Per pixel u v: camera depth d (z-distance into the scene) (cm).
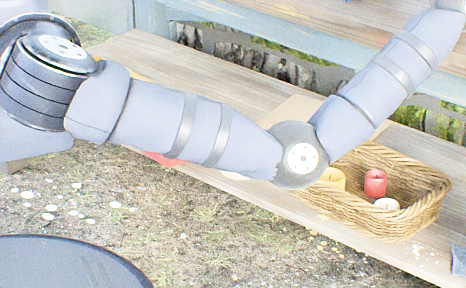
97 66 140.4
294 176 146.2
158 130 140.9
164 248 247.5
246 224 255.4
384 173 226.3
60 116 138.0
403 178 235.6
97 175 273.1
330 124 147.3
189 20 292.2
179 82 272.5
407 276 239.0
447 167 239.4
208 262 243.1
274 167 145.7
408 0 187.6
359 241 216.2
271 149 144.6
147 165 277.1
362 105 148.1
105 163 277.9
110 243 249.0
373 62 150.6
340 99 148.8
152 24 295.2
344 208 223.4
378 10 184.1
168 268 241.3
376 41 179.8
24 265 199.3
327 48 192.4
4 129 151.7
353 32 182.0
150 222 256.0
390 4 186.2
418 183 233.9
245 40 311.8
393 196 227.6
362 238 217.1
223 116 143.4
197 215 258.5
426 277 208.6
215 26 315.6
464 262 210.0
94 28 345.4
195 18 290.4
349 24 181.8
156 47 289.1
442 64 173.5
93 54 285.5
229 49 316.6
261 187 232.5
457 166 239.7
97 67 140.2
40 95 136.0
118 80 139.0
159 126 140.7
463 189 232.0
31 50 135.8
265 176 146.7
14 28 143.1
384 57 150.0
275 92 268.2
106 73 138.8
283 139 145.9
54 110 137.2
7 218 257.3
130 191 267.1
